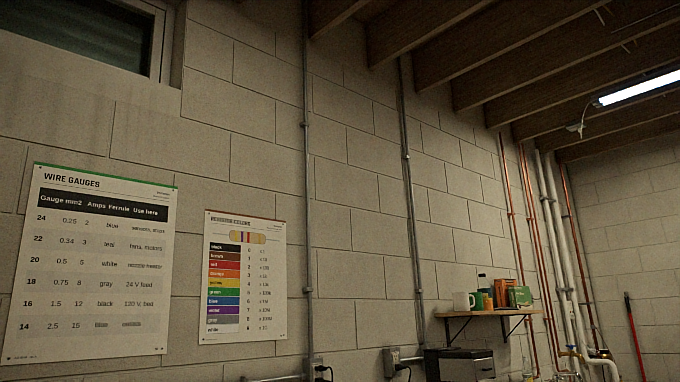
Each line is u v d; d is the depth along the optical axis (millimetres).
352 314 1879
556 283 3360
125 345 1261
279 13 2033
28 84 1258
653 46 2504
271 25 1979
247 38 1859
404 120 2468
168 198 1453
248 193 1672
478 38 2394
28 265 1153
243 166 1687
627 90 2730
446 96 2914
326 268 1845
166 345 1336
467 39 2445
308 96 2023
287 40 2020
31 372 1106
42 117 1262
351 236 1993
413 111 2591
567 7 2061
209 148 1606
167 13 1753
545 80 2933
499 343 2608
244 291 1558
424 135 2609
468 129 3003
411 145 2492
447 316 2242
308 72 2068
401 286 2139
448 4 2055
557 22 2085
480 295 2317
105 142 1363
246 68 1815
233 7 1853
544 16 2137
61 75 1328
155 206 1417
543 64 2531
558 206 3580
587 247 3903
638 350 3465
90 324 1215
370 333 1923
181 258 1437
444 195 2597
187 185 1512
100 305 1243
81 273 1231
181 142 1537
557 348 3033
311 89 2053
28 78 1262
